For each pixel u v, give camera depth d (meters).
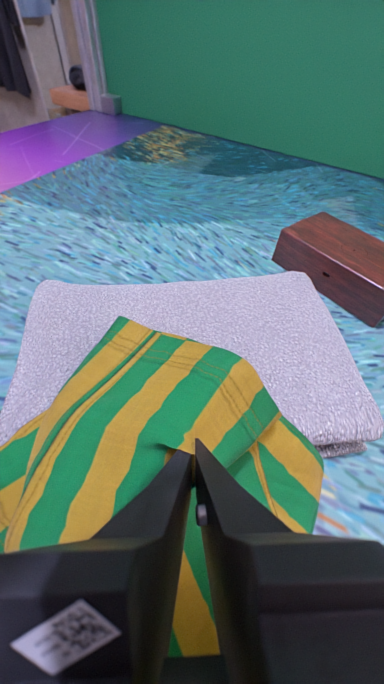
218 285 0.237
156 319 0.209
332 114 0.570
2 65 1.447
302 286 0.242
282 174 0.562
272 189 0.509
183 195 0.458
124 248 0.347
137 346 0.161
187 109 0.673
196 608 0.137
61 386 0.162
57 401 0.141
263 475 0.159
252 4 0.511
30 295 0.281
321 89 0.551
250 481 0.158
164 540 0.063
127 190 0.450
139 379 0.141
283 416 0.166
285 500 0.161
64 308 0.198
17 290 0.283
